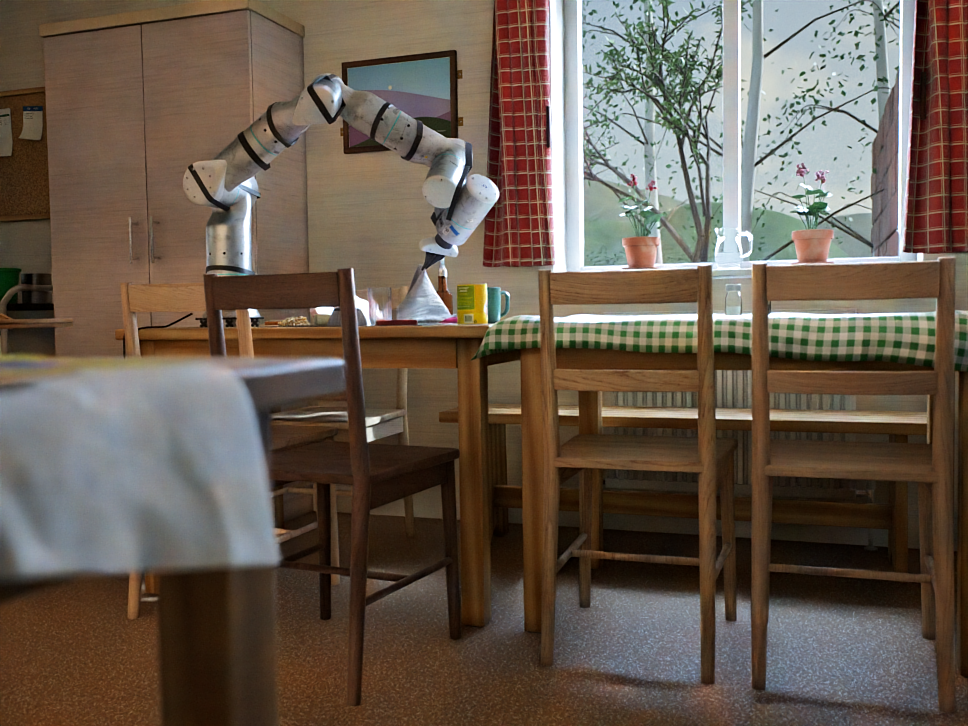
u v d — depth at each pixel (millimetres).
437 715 1816
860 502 3063
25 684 2006
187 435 488
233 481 511
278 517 3179
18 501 375
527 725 1766
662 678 1981
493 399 3463
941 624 1810
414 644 2206
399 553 3041
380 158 3564
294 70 3583
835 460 1978
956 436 2961
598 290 1981
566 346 2141
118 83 3485
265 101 3394
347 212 3621
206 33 3350
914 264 1782
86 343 3594
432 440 3551
